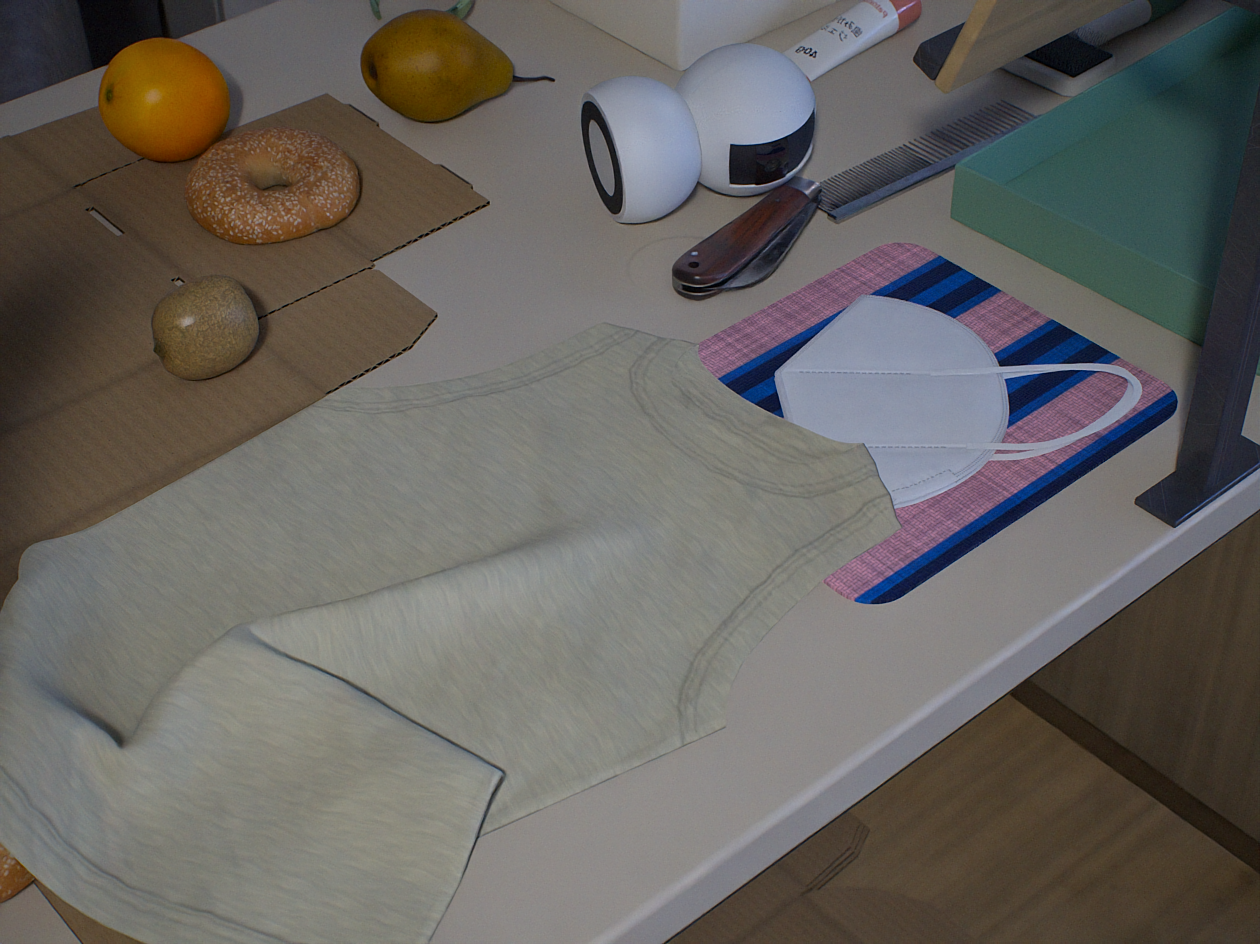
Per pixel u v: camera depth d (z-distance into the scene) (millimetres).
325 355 953
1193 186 1054
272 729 755
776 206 1021
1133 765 1803
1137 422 907
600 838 732
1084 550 845
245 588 828
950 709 790
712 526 856
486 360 953
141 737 738
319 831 728
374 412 915
